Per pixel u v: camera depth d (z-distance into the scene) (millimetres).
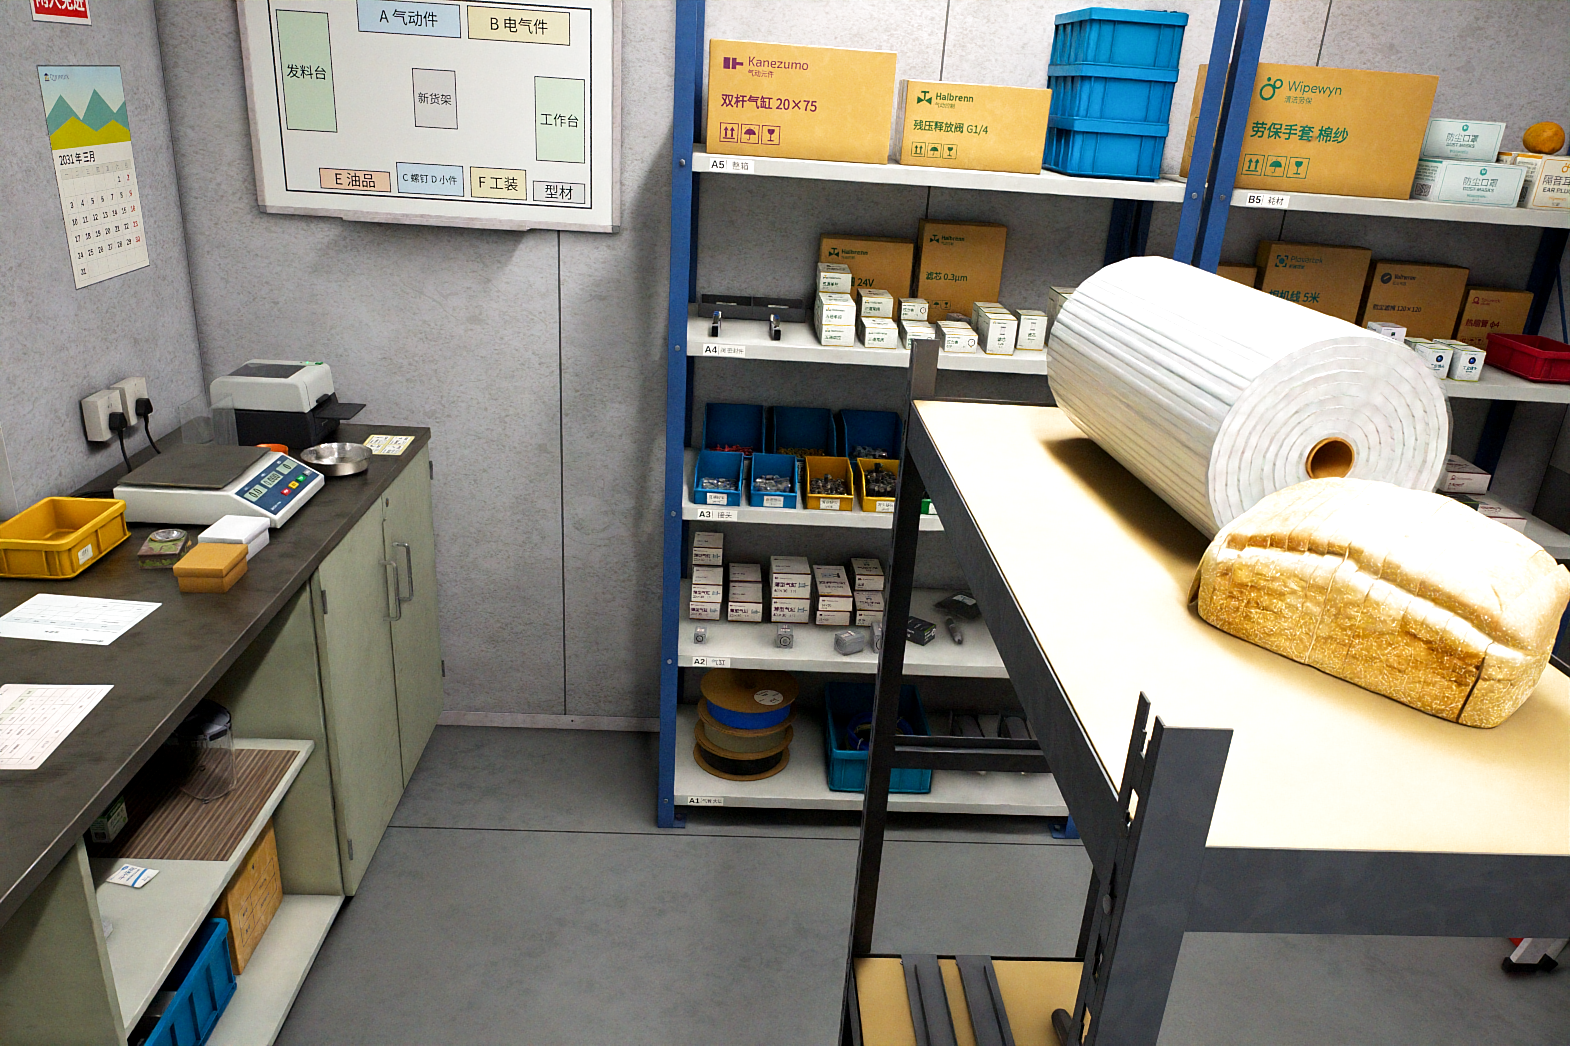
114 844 1902
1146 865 580
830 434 2843
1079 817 676
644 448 2934
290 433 2563
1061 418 1367
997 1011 1626
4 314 2031
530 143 2629
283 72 2549
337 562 2204
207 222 2677
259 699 2193
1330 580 758
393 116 2594
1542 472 3064
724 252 2753
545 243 2728
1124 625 832
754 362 2860
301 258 2717
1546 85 2682
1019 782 2957
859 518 2548
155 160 2533
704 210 2714
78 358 2269
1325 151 2345
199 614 1812
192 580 1873
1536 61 2661
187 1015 1937
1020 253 2783
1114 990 612
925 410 1361
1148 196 2305
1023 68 2622
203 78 2558
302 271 2729
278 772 2123
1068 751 703
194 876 1843
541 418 2892
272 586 1923
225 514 2115
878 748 1600
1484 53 2649
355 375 2830
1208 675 767
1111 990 611
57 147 2164
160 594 1868
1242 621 815
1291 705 735
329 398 2702
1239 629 819
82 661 1651
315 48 2533
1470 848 600
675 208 2272
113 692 1578
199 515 2114
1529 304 2794
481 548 3021
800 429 2912
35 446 2140
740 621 2842
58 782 1379
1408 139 2336
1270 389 875
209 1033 2008
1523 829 620
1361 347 870
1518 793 653
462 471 2937
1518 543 733
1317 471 929
